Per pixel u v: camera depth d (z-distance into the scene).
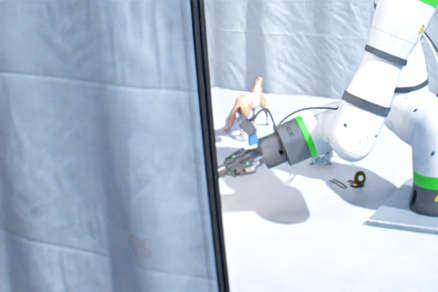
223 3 3.153
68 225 1.011
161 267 0.957
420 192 2.061
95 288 1.017
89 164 0.978
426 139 2.022
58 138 0.990
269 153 2.038
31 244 1.038
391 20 1.936
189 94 0.903
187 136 0.915
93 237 1.000
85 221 1.000
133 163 0.942
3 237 1.067
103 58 0.934
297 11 3.048
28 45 0.980
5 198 1.046
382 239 1.973
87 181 0.985
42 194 1.015
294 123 2.063
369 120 1.939
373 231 2.016
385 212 2.080
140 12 0.904
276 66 3.110
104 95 0.944
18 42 0.983
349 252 1.916
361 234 2.003
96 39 0.933
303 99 3.054
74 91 0.966
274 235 2.013
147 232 0.954
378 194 2.227
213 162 0.931
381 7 1.957
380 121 1.957
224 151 2.573
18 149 1.014
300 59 3.080
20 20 0.977
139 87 0.921
